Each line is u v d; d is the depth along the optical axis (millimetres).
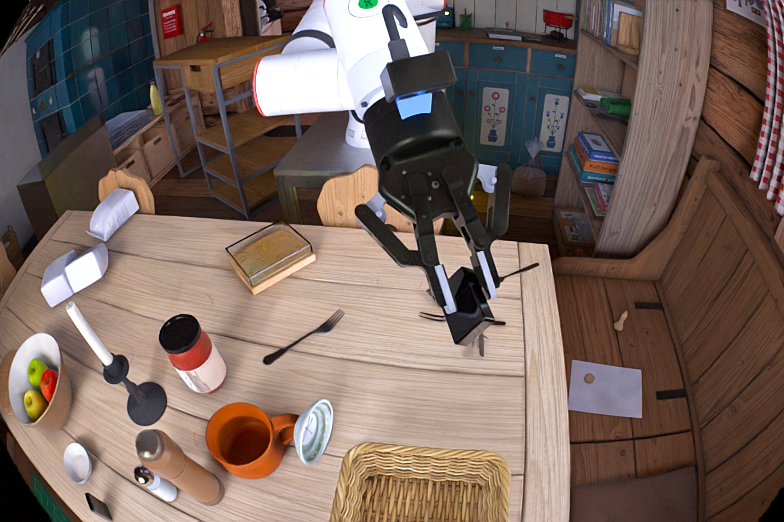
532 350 628
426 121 294
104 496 363
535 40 2028
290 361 622
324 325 679
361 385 588
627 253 1332
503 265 791
